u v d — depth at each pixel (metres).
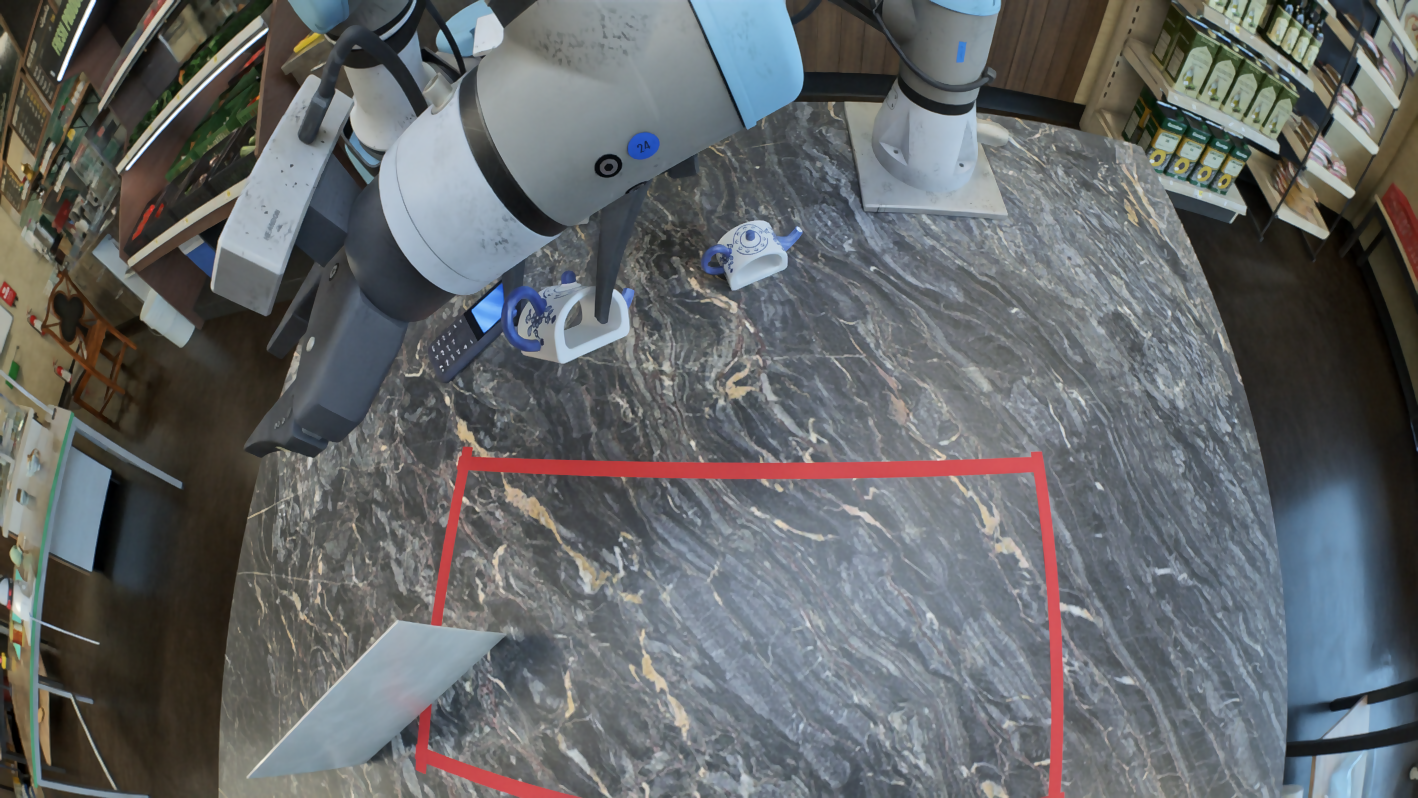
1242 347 1.114
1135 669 0.277
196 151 1.490
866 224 0.483
